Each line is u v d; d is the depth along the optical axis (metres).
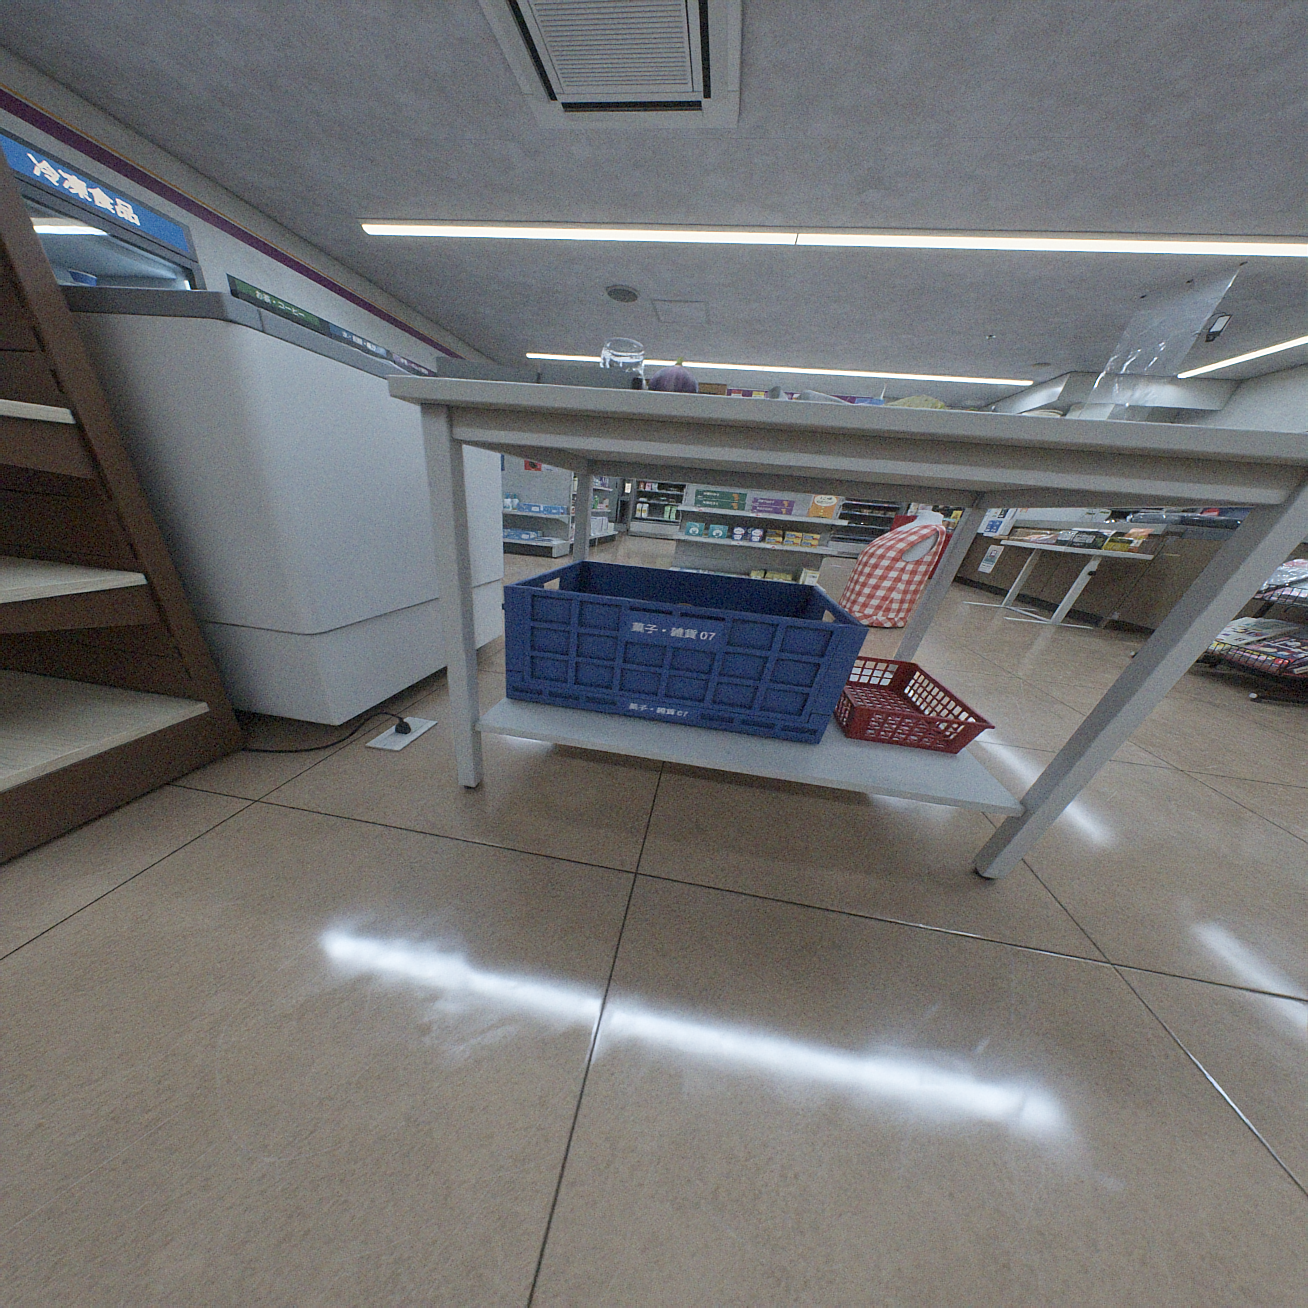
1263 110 1.621
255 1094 0.352
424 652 1.007
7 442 0.461
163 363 0.530
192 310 0.497
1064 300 3.023
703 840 0.664
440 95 1.876
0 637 0.707
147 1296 0.263
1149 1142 0.372
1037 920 0.579
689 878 0.594
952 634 2.134
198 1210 0.295
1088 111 1.685
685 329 4.117
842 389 5.543
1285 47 1.416
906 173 2.061
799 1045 0.418
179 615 0.637
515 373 0.456
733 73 1.629
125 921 0.473
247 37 1.700
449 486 0.489
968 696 1.347
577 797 0.733
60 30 1.742
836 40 1.518
